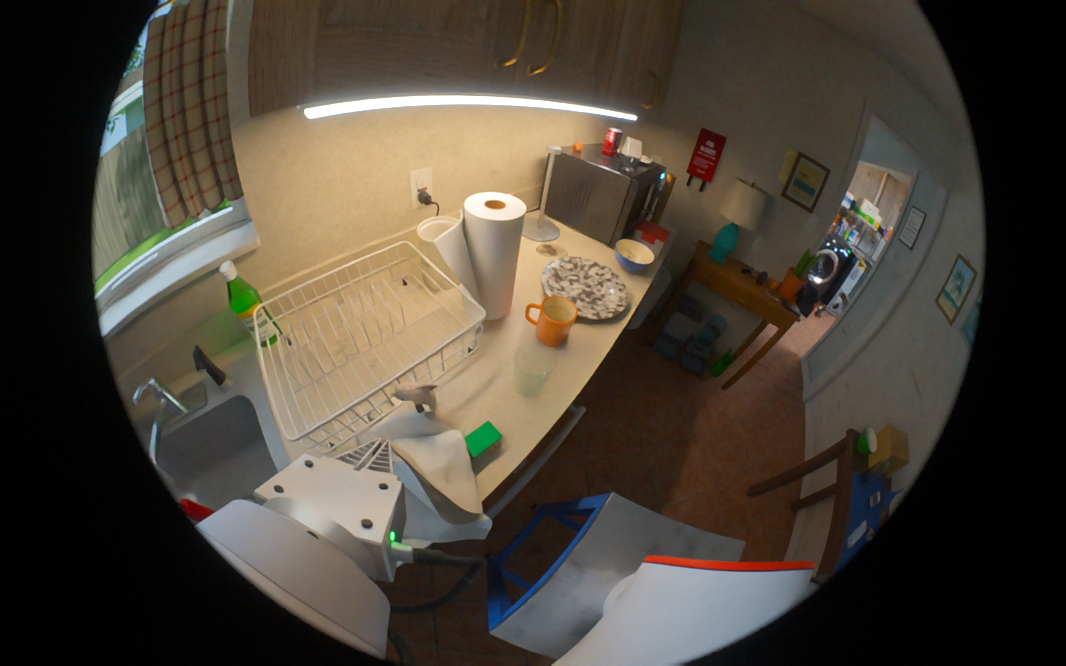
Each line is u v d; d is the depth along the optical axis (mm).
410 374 446
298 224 431
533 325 618
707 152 1305
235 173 292
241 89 211
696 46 1109
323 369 370
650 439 1107
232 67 172
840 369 942
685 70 1217
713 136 1271
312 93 162
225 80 187
